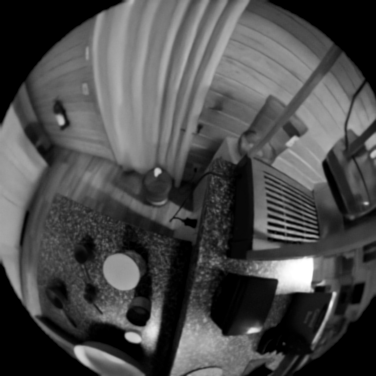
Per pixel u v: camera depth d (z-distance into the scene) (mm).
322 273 1565
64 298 151
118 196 1247
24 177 498
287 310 185
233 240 225
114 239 337
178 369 70
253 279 149
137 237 364
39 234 664
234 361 94
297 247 94
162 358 161
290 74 332
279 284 217
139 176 1413
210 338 134
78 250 260
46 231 235
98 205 1134
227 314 132
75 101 578
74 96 526
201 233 232
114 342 148
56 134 925
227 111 689
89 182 1190
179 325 153
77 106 634
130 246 345
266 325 160
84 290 220
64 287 185
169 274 342
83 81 430
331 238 59
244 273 214
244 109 645
